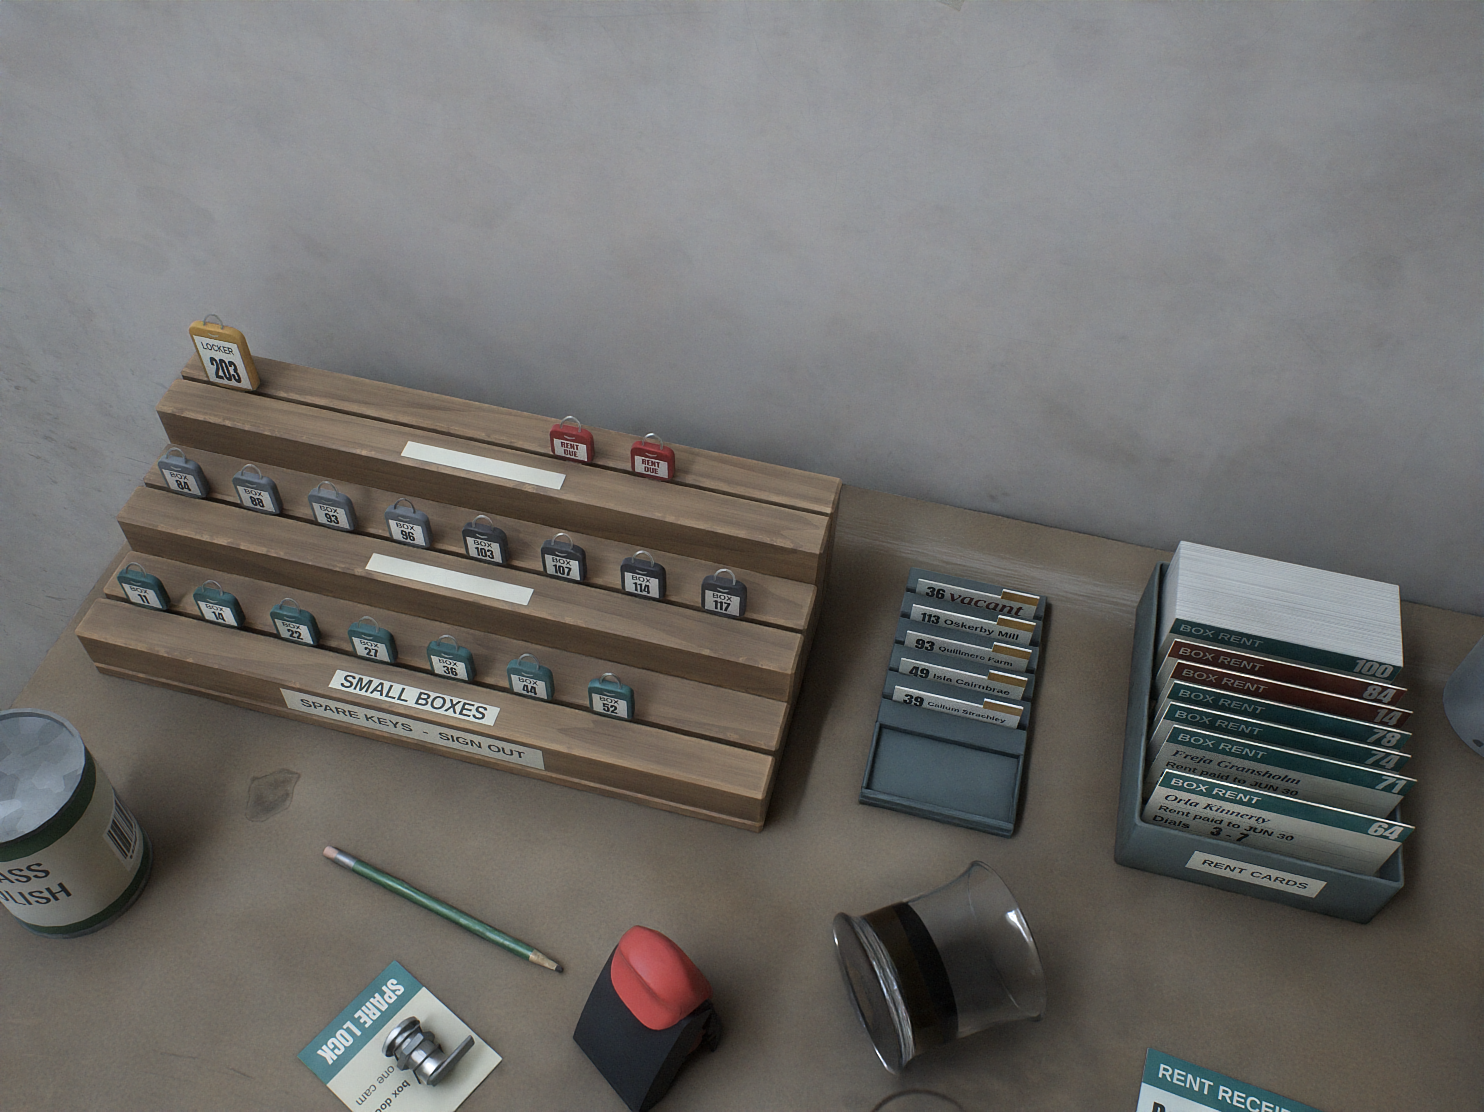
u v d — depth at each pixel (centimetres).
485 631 82.3
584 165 83.5
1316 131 70.3
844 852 79.0
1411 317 77.3
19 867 68.0
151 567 84.4
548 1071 70.9
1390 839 72.8
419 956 74.5
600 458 83.0
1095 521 96.3
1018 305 83.5
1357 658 78.9
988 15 69.9
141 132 90.5
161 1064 70.6
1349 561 93.2
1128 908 77.4
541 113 81.4
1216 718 75.8
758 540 79.7
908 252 82.5
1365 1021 73.9
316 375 86.5
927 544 93.1
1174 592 82.0
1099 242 78.6
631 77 77.9
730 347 92.2
